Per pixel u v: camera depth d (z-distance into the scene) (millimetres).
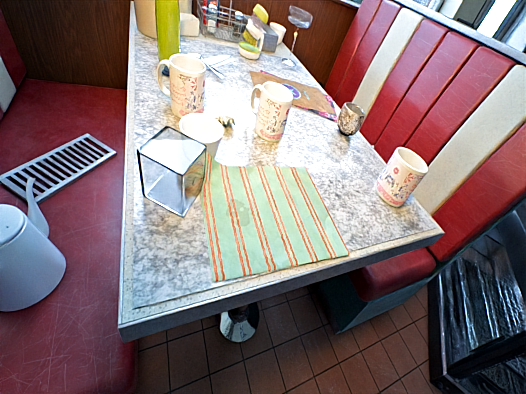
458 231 900
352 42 1331
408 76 1059
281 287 380
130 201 375
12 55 858
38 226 536
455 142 901
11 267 451
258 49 947
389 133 1141
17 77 872
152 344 927
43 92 924
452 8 1661
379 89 1188
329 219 479
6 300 475
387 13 1157
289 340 1088
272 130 574
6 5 852
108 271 593
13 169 677
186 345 958
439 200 954
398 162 533
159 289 305
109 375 475
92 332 509
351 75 1340
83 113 917
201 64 538
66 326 504
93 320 523
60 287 544
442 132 939
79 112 914
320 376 1031
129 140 458
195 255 349
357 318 1003
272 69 923
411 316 1368
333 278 1093
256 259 373
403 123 1078
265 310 1142
